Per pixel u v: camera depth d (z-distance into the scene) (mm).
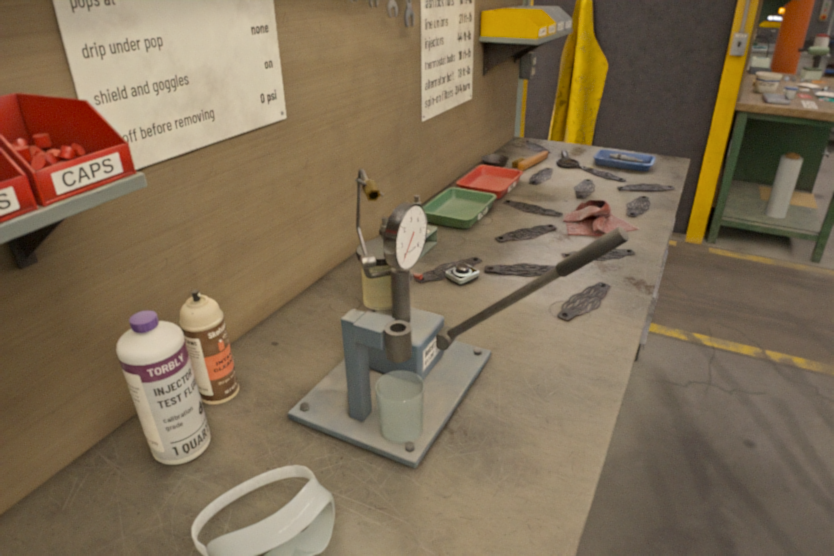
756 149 3962
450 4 1567
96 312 794
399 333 746
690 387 2339
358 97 1271
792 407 2217
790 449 2019
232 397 932
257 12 938
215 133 917
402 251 850
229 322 1052
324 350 1050
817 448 2019
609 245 741
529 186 1828
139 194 817
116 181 568
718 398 2275
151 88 791
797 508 1790
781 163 3362
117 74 739
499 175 1893
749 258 3382
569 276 1294
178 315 936
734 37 2938
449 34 1603
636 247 1426
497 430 864
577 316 1145
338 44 1162
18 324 695
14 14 610
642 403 2258
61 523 712
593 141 3701
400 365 933
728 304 2918
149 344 717
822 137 3736
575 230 1516
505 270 1316
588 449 827
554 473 788
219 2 862
